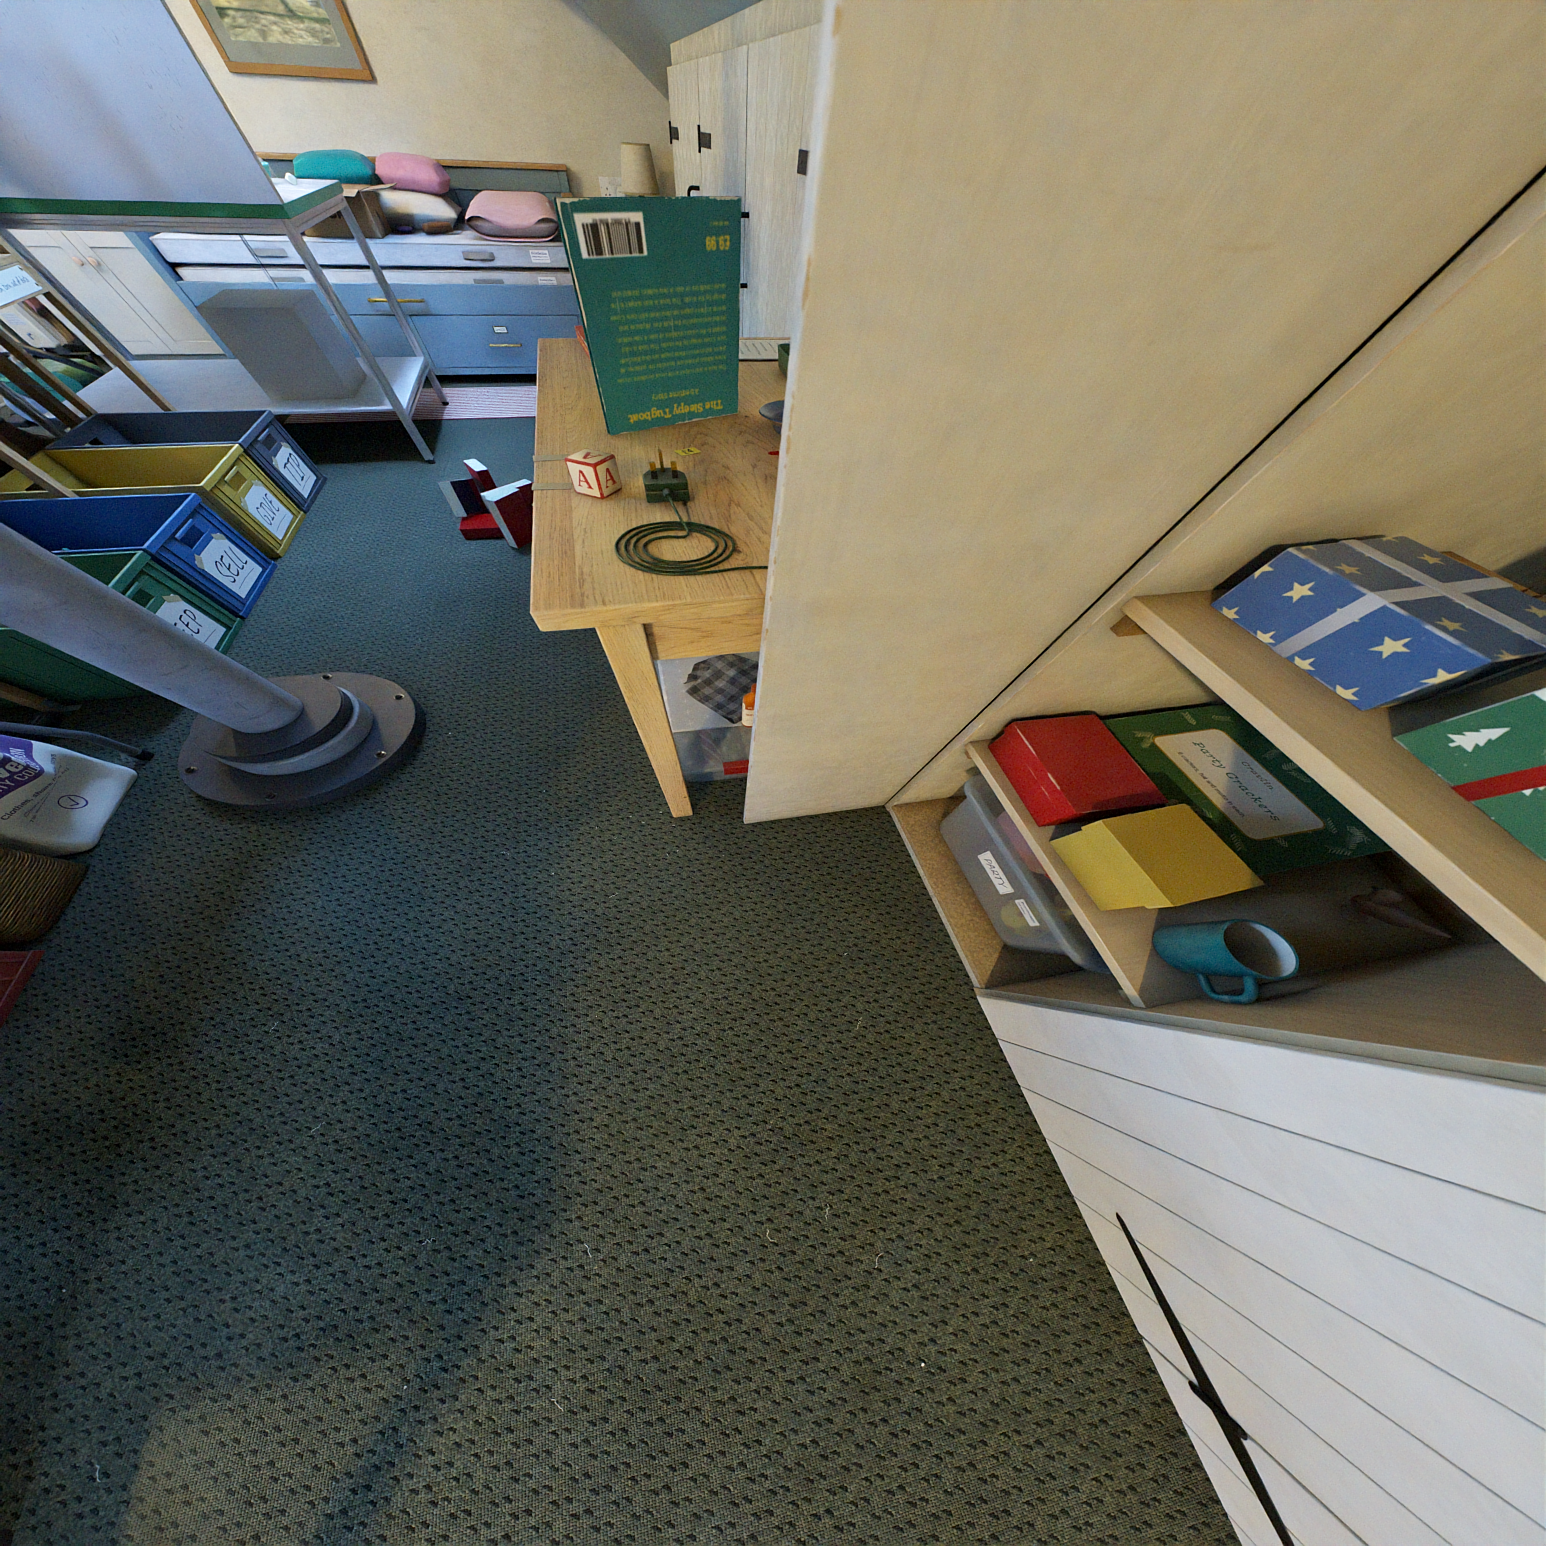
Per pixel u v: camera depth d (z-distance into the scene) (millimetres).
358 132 2241
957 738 756
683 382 587
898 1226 688
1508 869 286
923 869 980
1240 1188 434
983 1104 777
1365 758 334
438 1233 669
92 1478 542
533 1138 733
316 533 1717
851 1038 827
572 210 420
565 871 990
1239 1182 434
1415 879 607
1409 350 262
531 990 856
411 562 1629
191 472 1585
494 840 1027
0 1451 551
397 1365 598
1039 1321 638
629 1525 536
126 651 764
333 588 1530
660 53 1692
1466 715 311
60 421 1756
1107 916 587
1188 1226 500
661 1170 716
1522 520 429
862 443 278
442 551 1675
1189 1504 556
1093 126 177
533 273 2317
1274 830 605
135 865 968
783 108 832
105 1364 591
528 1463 558
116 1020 807
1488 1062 282
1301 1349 411
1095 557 406
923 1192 711
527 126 2300
